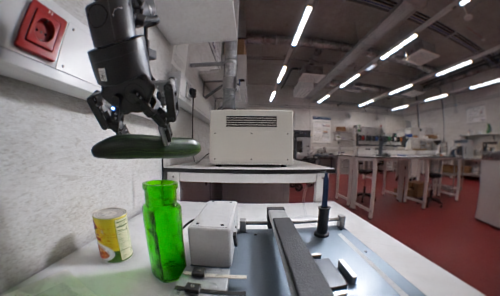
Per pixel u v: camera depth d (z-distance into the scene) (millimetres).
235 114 882
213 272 251
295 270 183
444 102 5076
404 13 1885
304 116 7787
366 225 491
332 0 2615
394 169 7268
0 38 80
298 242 252
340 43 3837
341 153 7346
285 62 3987
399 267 259
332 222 547
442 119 5276
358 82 6655
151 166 700
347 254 307
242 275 246
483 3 1121
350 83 6017
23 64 129
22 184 176
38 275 159
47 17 138
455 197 2289
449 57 3218
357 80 6420
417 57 2861
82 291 176
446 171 2765
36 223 195
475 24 1677
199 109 1156
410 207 2461
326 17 3156
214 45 1818
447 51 3008
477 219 1368
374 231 441
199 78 1370
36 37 132
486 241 891
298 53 4911
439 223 1646
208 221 313
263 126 882
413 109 7010
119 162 492
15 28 97
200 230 284
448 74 3963
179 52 906
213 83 1553
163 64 751
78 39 224
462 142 3973
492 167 1195
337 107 7785
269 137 882
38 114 211
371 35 2724
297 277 169
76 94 286
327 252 325
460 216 1639
